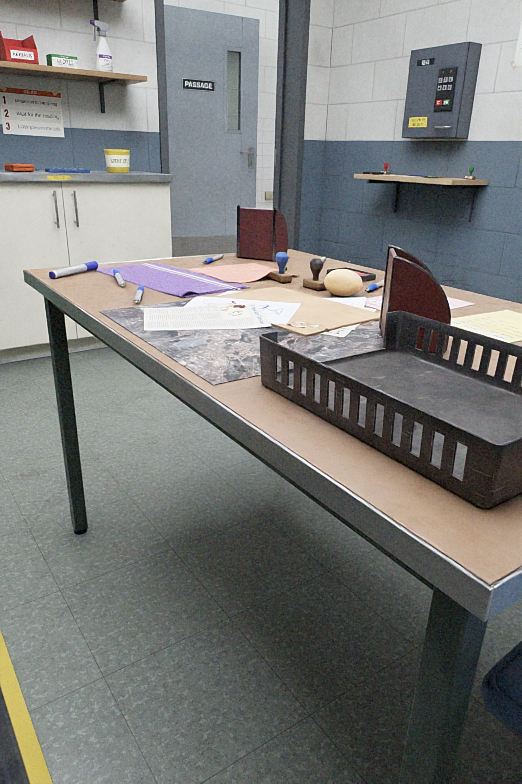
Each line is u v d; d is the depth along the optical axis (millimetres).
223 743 1066
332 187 4021
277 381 695
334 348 872
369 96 3586
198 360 804
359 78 3624
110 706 1130
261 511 1762
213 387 717
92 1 2909
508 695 654
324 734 1089
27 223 2688
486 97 2955
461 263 3277
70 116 3030
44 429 2232
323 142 3979
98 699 1144
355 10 3542
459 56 2907
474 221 3155
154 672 1207
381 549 543
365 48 3537
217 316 1015
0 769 1008
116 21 3001
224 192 5458
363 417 637
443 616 481
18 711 1112
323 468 539
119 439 2173
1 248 2661
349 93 3718
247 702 1147
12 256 2699
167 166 3400
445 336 782
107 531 1648
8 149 2919
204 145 5207
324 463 547
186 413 2407
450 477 500
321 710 1136
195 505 1782
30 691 1156
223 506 1781
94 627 1315
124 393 2585
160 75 3204
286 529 1681
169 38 4753
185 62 4880
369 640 1304
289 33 3706
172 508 1763
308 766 1031
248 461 2047
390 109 3473
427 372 778
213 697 1156
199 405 715
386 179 3221
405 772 568
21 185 2620
